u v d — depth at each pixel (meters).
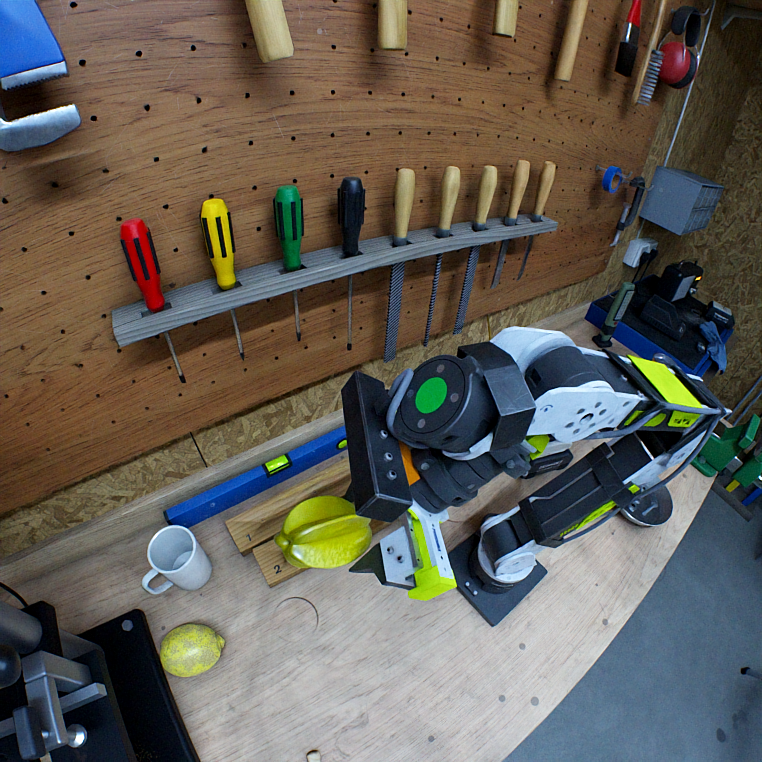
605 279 1.205
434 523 0.308
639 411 0.269
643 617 1.292
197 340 0.458
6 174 0.226
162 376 0.455
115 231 0.321
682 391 0.315
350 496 0.393
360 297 0.581
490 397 0.248
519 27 0.411
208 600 0.537
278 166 0.383
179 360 0.458
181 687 0.434
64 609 0.478
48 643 0.310
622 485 0.396
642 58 0.578
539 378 0.270
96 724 0.252
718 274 1.558
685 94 0.804
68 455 0.425
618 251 1.137
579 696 1.088
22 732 0.164
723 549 1.499
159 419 0.490
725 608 1.278
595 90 0.571
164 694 0.404
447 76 0.415
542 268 0.848
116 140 0.271
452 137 0.484
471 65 0.420
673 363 0.928
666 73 0.581
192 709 0.414
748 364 1.563
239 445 0.659
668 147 0.929
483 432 0.250
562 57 0.448
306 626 0.526
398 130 0.434
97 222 0.304
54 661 0.242
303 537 0.313
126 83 0.245
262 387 0.574
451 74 0.416
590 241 0.913
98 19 0.197
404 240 0.502
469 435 0.241
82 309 0.343
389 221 0.521
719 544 1.521
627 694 1.073
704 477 0.761
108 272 0.340
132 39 0.224
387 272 0.581
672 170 0.940
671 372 0.349
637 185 0.778
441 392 0.246
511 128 0.530
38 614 0.329
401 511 0.239
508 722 0.430
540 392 0.264
